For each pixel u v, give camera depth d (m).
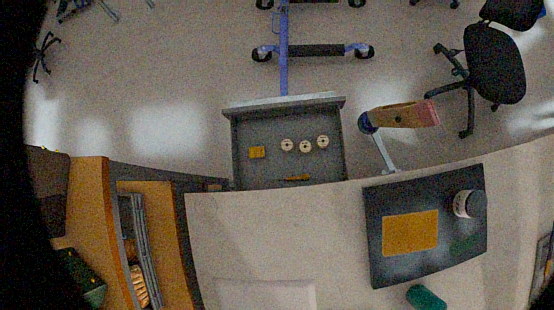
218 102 1.557
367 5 1.733
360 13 1.715
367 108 1.559
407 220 0.662
